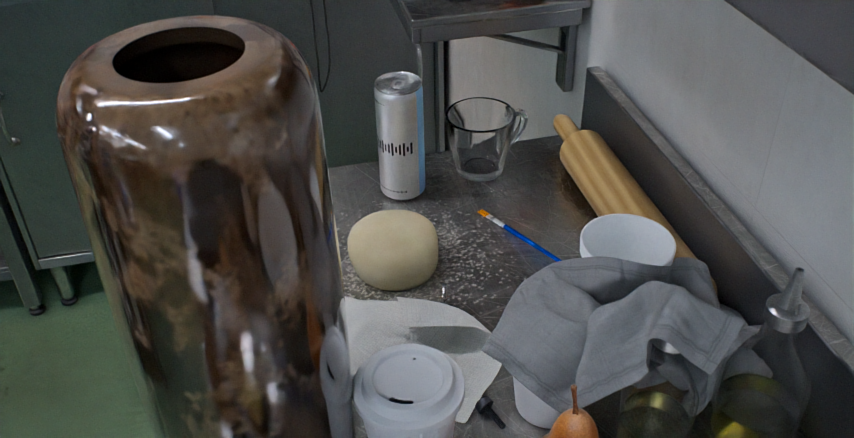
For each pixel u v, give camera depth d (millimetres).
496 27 1117
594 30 1136
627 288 770
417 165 1025
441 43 1992
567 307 713
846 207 684
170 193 452
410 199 1054
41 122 1899
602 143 1040
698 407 741
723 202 873
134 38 507
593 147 1029
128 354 561
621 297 774
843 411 686
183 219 462
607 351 666
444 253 964
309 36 1942
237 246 481
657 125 995
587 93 1126
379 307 860
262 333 524
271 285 509
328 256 549
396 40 1995
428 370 668
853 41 215
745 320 815
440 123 2120
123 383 1997
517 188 1066
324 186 528
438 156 1134
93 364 2051
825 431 715
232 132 447
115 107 443
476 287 915
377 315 852
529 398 737
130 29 518
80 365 2050
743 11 262
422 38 1103
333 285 566
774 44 746
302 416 585
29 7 1748
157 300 499
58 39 1799
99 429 1887
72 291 2214
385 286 908
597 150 1022
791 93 733
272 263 501
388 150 1007
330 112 2069
